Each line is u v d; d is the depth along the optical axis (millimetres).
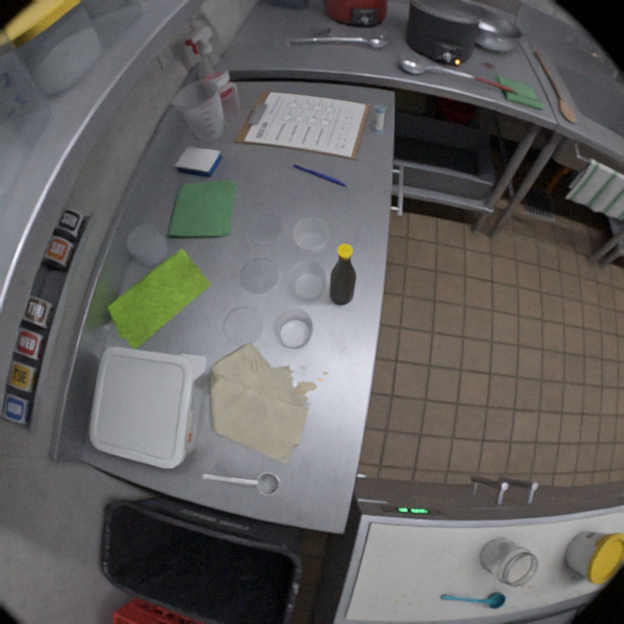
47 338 530
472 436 1460
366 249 778
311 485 649
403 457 1469
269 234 809
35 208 224
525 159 1872
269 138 891
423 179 1493
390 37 1035
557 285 1619
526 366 1521
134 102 704
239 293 773
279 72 1011
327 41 1040
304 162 862
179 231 819
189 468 675
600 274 1608
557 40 979
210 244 815
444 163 1603
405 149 1642
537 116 883
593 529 523
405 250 1747
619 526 505
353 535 660
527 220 1743
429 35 880
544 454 1383
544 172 1836
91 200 663
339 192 827
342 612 564
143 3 337
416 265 1718
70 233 547
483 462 1418
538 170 1158
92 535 740
